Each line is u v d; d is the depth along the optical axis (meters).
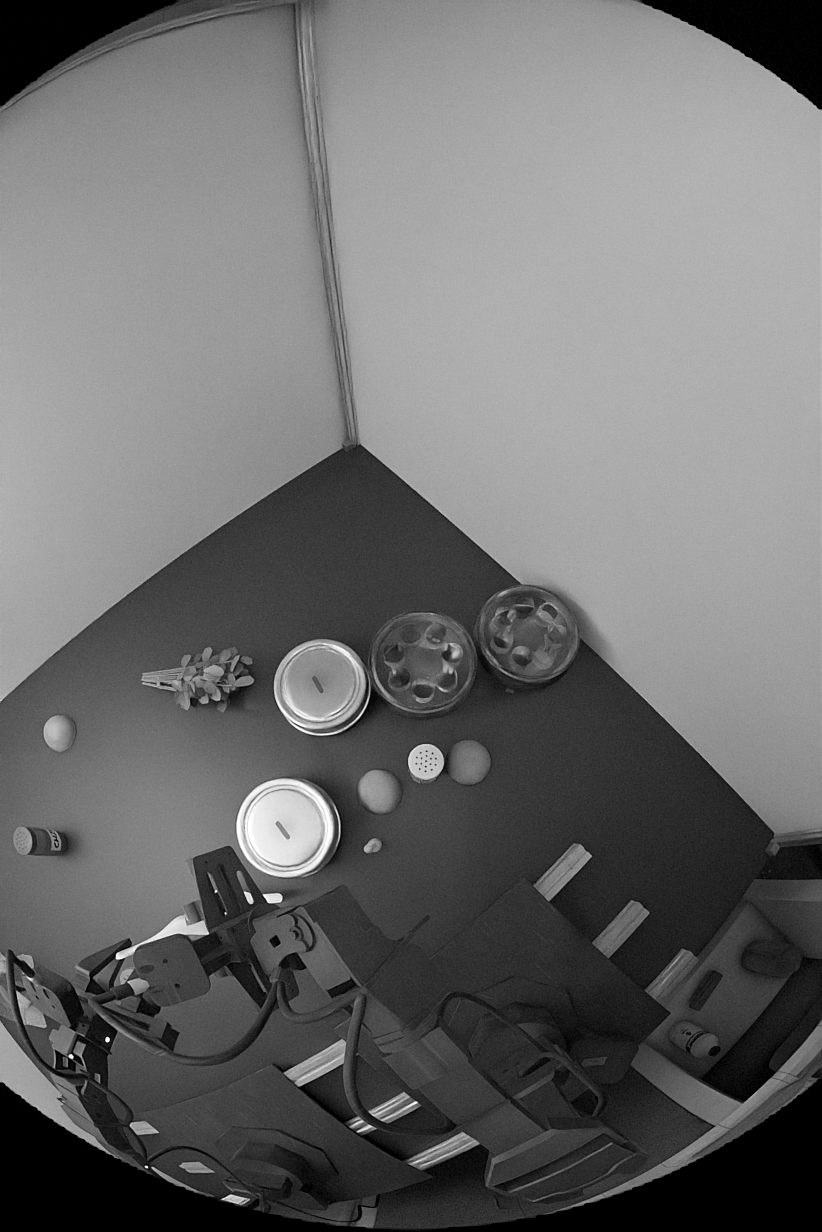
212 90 0.324
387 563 0.909
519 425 0.615
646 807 0.685
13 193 0.264
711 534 0.465
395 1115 0.426
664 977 0.527
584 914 0.611
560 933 0.571
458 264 0.497
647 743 0.736
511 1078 0.368
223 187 0.463
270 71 0.339
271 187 0.507
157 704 0.779
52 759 0.721
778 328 0.271
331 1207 0.437
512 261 0.438
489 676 0.801
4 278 0.346
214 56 0.271
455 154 0.375
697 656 0.597
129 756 0.733
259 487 0.960
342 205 0.558
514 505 0.745
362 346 0.786
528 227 0.391
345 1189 0.303
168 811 0.691
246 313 0.651
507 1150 0.154
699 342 0.342
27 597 0.693
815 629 0.402
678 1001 0.998
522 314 0.482
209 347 0.651
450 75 0.287
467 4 0.180
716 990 0.992
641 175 0.265
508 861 0.658
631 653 0.727
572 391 0.504
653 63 0.155
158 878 0.636
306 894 0.637
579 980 0.532
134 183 0.377
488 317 0.525
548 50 0.203
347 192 0.530
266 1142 0.366
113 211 0.390
